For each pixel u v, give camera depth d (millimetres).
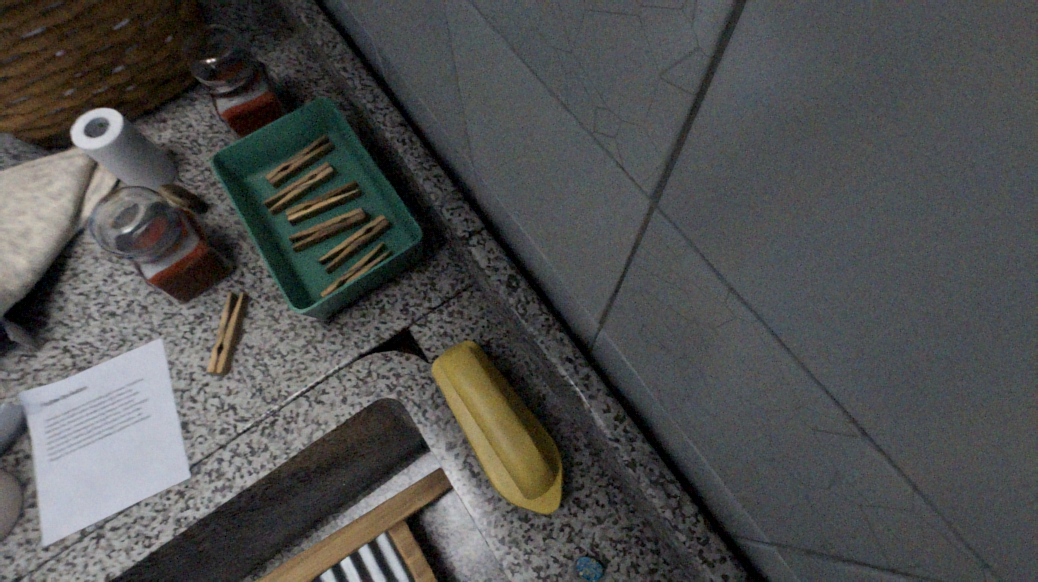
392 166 504
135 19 457
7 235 452
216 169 462
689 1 118
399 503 578
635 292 242
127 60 482
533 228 326
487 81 253
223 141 528
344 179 503
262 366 439
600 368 378
